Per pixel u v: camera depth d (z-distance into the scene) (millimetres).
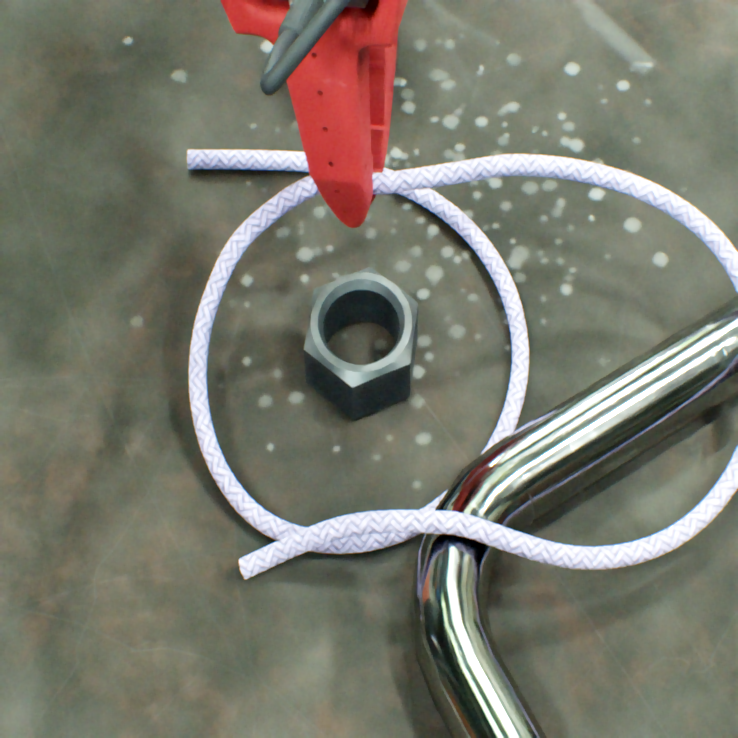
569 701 448
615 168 533
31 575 467
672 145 538
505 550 447
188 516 475
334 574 466
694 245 519
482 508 453
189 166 531
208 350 502
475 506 453
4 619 461
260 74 554
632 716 446
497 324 506
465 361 499
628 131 541
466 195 529
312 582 465
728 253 482
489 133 541
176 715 447
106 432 489
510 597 462
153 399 494
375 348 502
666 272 514
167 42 561
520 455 460
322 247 520
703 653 454
